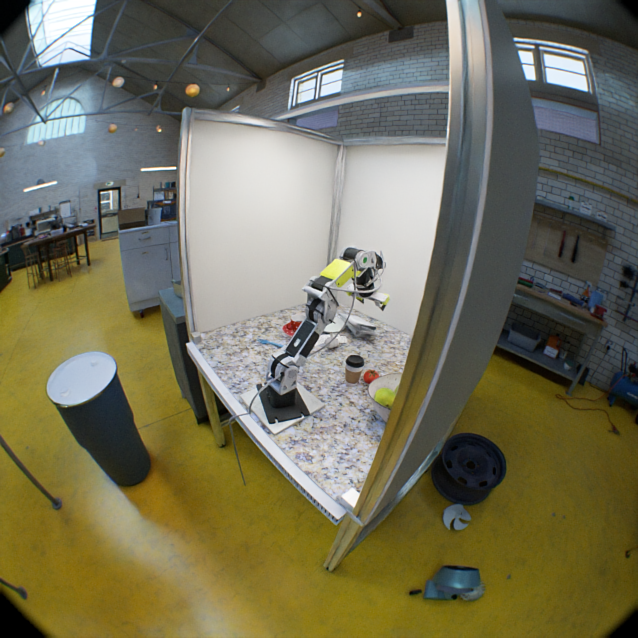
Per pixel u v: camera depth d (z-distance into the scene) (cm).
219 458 133.1
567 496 95.9
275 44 359.3
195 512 97.8
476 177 19.3
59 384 72.7
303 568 80.7
